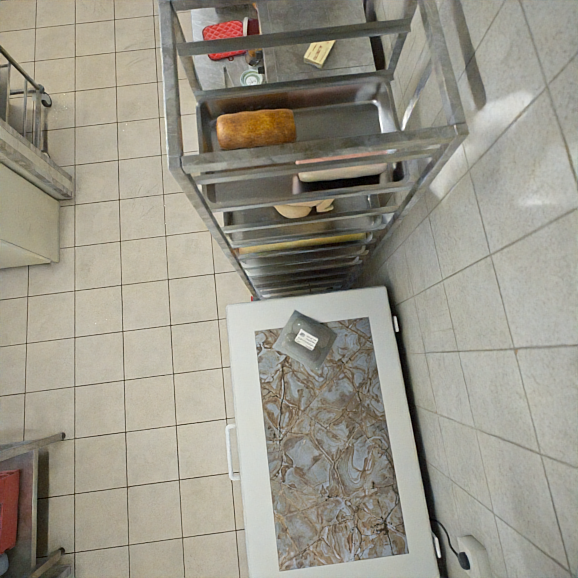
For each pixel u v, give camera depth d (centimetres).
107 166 245.1
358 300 138.9
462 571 111.9
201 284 227.6
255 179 97.0
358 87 96.8
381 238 120.0
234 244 117.0
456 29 77.7
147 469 205.2
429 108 95.0
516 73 61.3
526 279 65.3
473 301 84.8
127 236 234.5
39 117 236.5
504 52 63.6
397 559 120.6
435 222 100.0
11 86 258.7
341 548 121.3
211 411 211.6
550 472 65.3
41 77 260.2
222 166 64.4
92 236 234.6
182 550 196.6
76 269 230.1
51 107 254.9
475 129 75.3
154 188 241.5
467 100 76.9
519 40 59.6
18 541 180.1
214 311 224.0
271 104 98.5
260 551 121.3
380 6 121.7
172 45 68.5
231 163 63.8
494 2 64.6
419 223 111.4
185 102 255.2
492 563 91.7
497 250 72.9
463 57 76.4
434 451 123.2
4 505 174.5
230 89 94.7
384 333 136.3
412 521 122.9
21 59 263.5
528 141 60.4
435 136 64.1
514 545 80.4
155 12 271.6
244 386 132.5
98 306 225.0
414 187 86.5
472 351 88.3
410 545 121.4
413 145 65.5
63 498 202.3
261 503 124.3
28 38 267.3
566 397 59.1
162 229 235.4
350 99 100.3
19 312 224.5
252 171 74.9
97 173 244.0
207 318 223.1
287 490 125.0
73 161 246.0
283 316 137.8
